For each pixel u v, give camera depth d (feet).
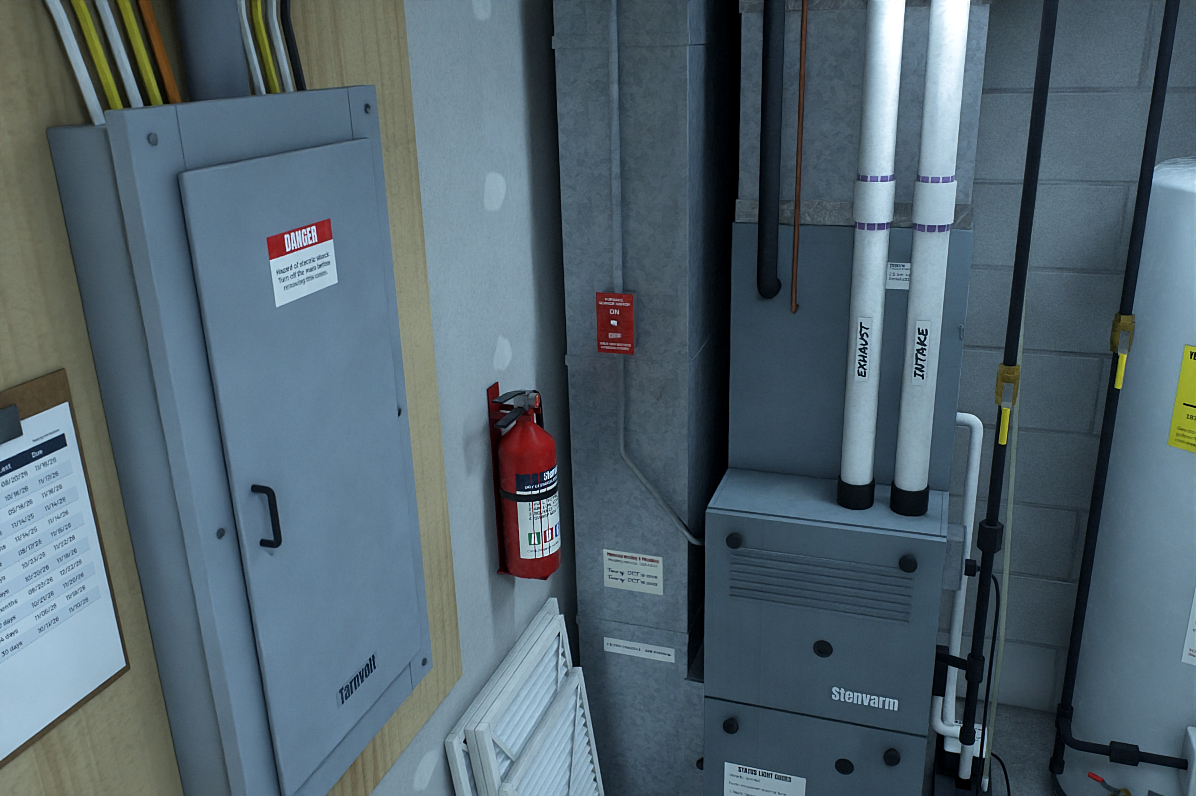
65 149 2.834
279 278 3.286
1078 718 7.432
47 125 2.843
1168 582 6.513
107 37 2.953
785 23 5.943
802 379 6.592
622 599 7.075
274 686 3.451
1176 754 6.778
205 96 3.211
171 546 3.217
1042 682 8.901
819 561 6.221
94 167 2.821
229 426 3.116
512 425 6.319
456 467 5.622
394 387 4.044
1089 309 7.770
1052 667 8.824
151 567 3.280
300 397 3.452
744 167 6.298
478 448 5.873
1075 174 7.496
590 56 5.894
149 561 3.274
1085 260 7.666
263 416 3.270
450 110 5.205
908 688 6.316
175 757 3.563
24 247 2.806
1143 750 6.924
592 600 7.163
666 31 5.704
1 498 2.783
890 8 5.337
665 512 6.731
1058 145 7.470
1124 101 7.238
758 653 6.595
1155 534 6.517
